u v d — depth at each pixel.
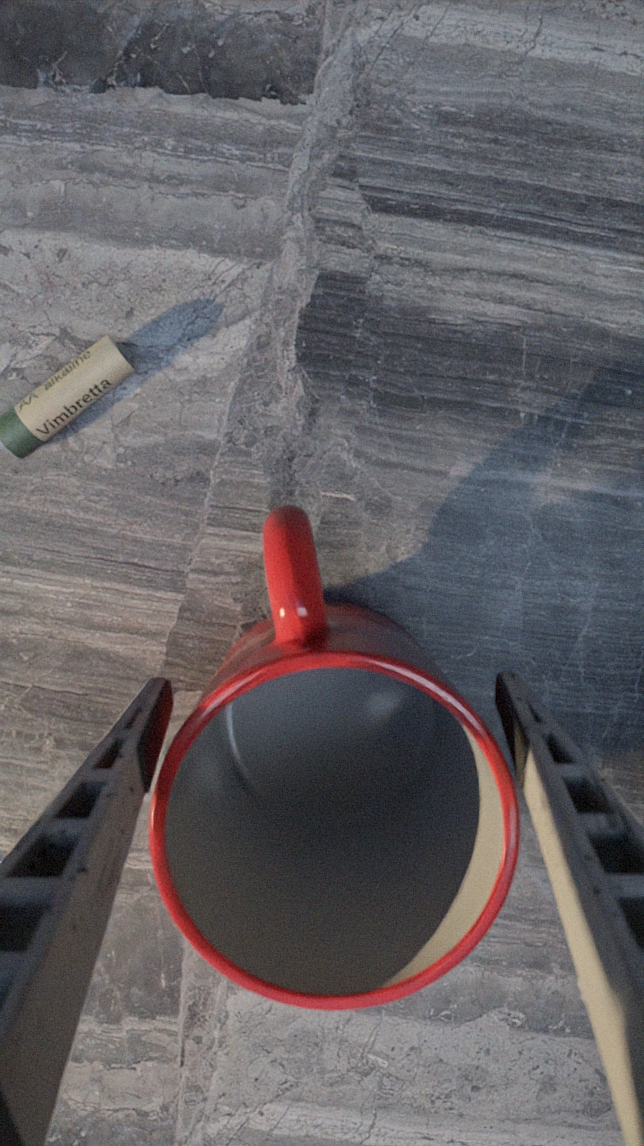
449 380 0.240
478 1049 0.254
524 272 0.237
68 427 0.240
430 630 0.245
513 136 0.235
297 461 0.241
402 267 0.237
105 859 0.127
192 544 0.243
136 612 0.244
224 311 0.238
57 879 0.114
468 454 0.241
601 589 0.244
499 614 0.244
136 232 0.237
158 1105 0.255
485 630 0.245
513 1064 0.254
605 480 0.242
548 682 0.246
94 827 0.125
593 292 0.238
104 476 0.241
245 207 0.236
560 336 0.239
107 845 0.128
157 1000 0.252
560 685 0.246
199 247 0.237
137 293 0.238
